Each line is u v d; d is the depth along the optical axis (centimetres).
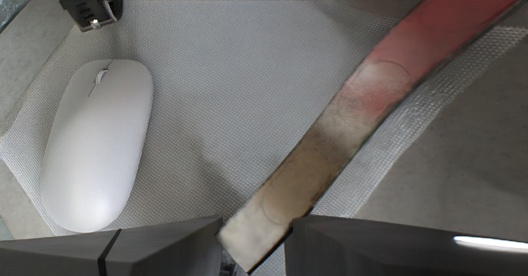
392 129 11.6
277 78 15.2
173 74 18.4
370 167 11.8
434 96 11.1
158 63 19.0
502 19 6.2
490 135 10.2
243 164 15.2
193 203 16.0
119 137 16.6
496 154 10.0
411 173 11.0
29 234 20.6
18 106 23.9
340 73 13.4
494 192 9.8
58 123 18.1
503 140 10.0
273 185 8.1
